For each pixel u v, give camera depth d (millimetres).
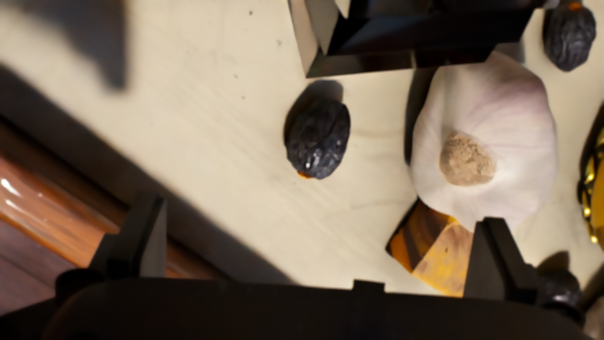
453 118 286
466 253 330
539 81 281
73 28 251
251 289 148
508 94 274
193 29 269
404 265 328
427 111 300
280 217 312
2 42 243
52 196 233
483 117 278
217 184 295
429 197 311
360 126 312
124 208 278
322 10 209
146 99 271
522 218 301
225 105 284
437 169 302
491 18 221
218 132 287
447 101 289
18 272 1202
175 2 262
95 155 270
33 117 256
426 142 301
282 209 311
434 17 212
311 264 327
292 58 289
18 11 242
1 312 1213
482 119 279
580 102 359
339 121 288
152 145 278
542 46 337
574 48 321
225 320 138
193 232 298
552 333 143
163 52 267
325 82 298
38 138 259
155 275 204
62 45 252
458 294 338
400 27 210
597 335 392
